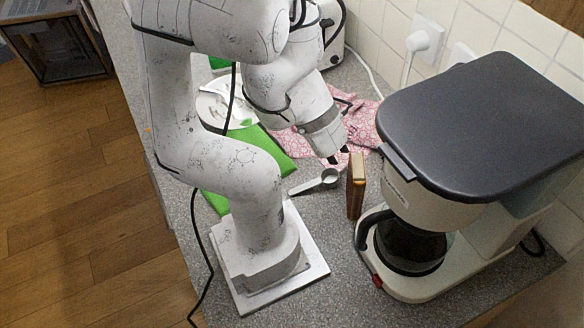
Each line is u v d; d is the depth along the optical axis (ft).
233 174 1.640
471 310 2.188
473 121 1.573
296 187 2.701
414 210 1.645
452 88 1.693
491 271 2.316
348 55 3.579
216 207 2.612
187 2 1.275
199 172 1.688
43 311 5.323
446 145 1.506
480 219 2.103
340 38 3.246
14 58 8.743
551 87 1.670
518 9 1.978
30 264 5.745
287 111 1.977
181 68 1.559
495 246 2.084
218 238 2.193
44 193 6.499
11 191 6.552
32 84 8.184
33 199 6.436
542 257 2.355
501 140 1.509
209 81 3.445
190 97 1.694
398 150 1.506
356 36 3.489
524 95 1.648
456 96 1.662
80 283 5.537
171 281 5.495
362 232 1.959
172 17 1.305
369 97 3.239
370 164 2.825
